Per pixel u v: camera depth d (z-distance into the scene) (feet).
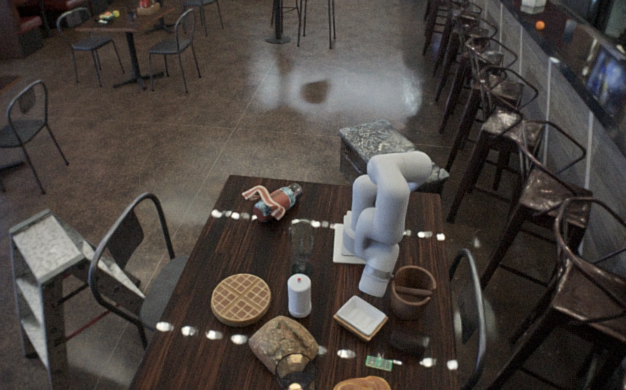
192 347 3.765
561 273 5.241
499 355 6.882
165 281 5.497
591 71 7.941
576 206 6.285
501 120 8.384
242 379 3.536
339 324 4.003
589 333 4.639
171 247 5.807
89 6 22.313
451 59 14.287
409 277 4.130
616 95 7.086
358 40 18.916
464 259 8.643
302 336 3.609
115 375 6.469
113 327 7.196
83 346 6.846
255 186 5.649
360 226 3.719
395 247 3.820
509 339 7.029
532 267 8.452
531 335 5.168
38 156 11.436
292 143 12.014
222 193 5.524
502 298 7.842
